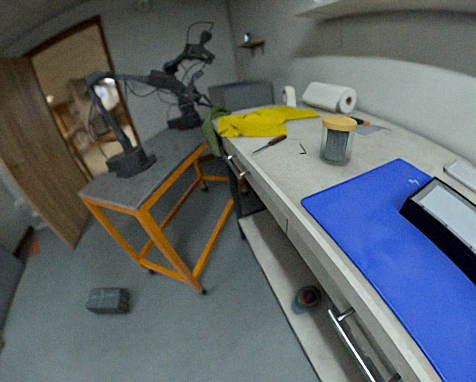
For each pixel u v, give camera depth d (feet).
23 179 2.996
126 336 2.609
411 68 1.254
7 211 4.365
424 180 0.896
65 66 7.498
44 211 3.641
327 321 2.007
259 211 3.956
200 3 4.179
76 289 3.414
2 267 2.867
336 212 0.837
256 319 2.836
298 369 2.024
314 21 2.162
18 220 4.932
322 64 2.535
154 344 2.526
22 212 4.819
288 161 1.287
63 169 4.893
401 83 1.464
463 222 0.497
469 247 0.394
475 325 0.235
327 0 1.263
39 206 3.475
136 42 4.322
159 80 1.965
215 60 5.633
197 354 2.397
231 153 2.337
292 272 2.726
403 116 1.628
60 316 2.741
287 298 2.400
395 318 0.408
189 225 4.951
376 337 0.435
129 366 2.131
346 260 0.636
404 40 1.146
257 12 3.374
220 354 2.386
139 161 2.301
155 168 2.302
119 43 4.112
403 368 0.294
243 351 2.399
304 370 1.991
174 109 6.218
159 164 2.380
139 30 4.111
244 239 4.343
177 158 2.434
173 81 2.060
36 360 1.669
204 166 7.517
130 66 4.728
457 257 0.437
